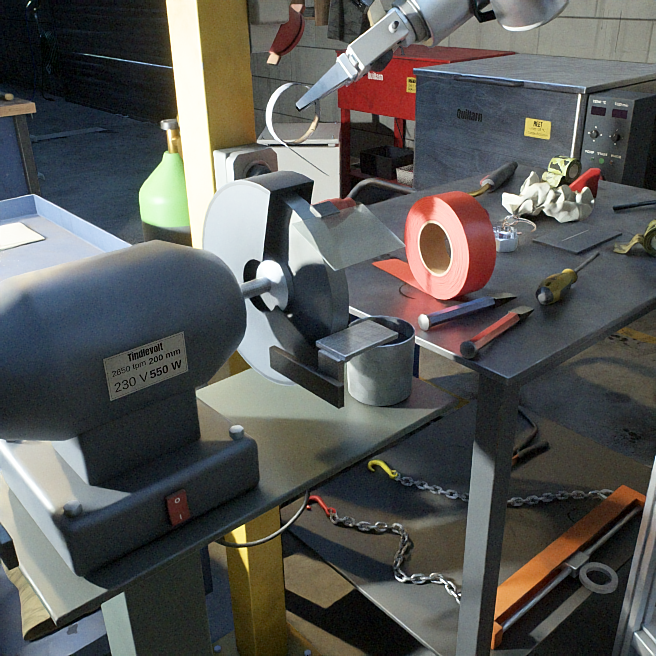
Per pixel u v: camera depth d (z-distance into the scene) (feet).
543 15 3.004
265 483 2.459
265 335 2.598
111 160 18.525
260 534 4.392
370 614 5.319
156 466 2.232
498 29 12.775
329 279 2.306
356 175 14.208
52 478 2.188
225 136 3.324
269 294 2.552
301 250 2.365
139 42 22.005
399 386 2.848
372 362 2.780
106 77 24.328
